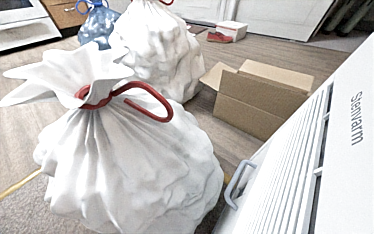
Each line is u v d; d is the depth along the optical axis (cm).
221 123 61.0
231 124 59.3
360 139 8.4
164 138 20.0
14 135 61.1
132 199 17.8
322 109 15.5
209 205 29.7
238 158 49.3
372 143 7.5
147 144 18.4
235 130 58.0
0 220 39.3
